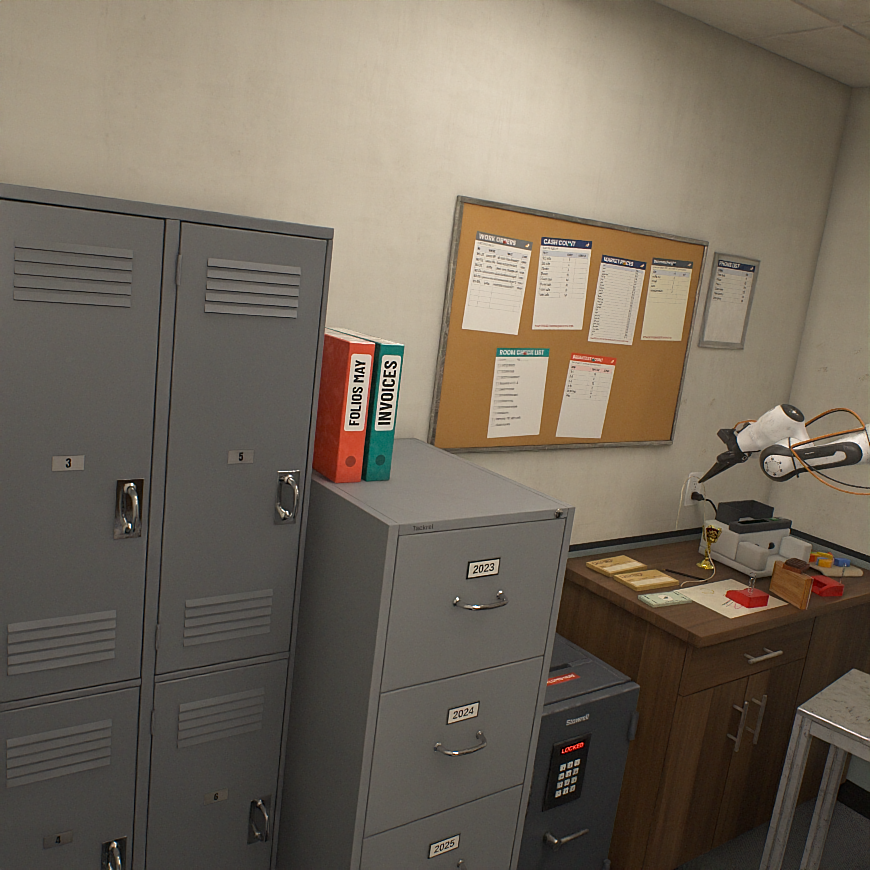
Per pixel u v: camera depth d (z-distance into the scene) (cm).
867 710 214.4
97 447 142.0
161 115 171.2
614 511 282.9
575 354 253.1
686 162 263.4
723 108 267.4
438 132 209.5
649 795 241.4
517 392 243.3
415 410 225.6
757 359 309.6
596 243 247.7
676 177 262.3
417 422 226.9
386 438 178.2
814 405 319.5
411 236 212.2
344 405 170.5
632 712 232.7
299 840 184.0
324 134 192.4
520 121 223.1
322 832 175.0
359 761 161.8
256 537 163.6
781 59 278.1
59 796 152.6
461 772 177.8
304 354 160.3
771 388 319.2
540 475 258.6
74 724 151.1
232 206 184.1
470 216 219.6
